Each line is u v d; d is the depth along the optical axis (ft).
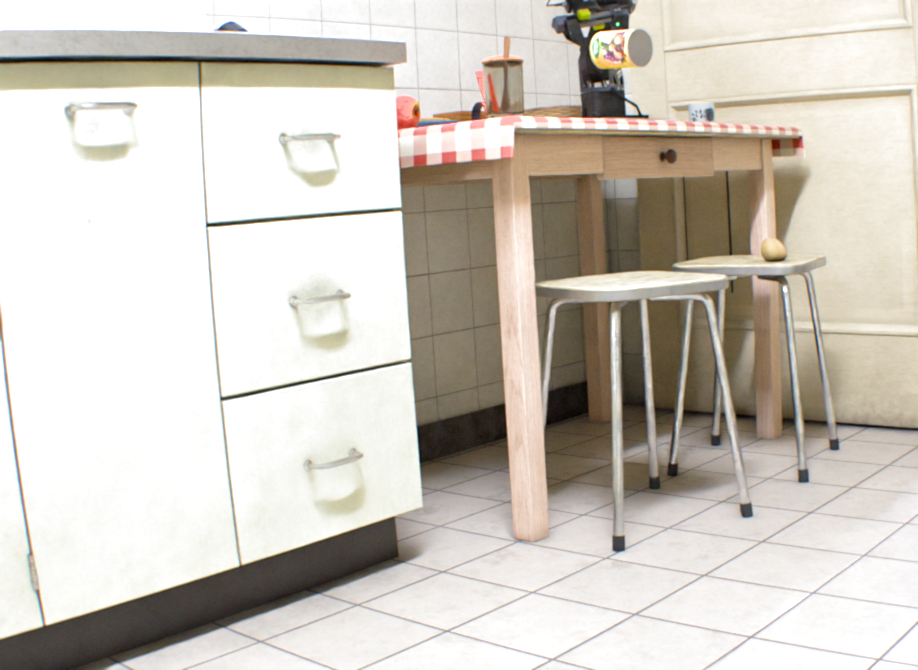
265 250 5.551
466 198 9.436
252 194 5.471
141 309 4.994
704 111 8.982
